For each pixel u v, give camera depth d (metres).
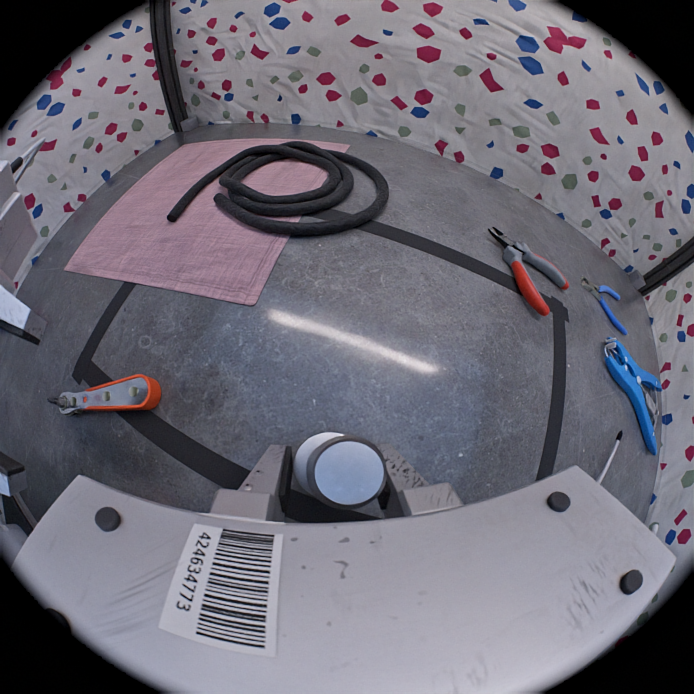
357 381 0.153
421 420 0.148
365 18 0.092
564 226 0.276
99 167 0.196
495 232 0.228
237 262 0.176
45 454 0.088
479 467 0.139
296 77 0.208
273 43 0.139
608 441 0.151
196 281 0.166
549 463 0.141
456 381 0.160
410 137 0.281
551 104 0.129
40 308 0.136
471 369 0.164
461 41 0.098
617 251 0.261
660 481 0.119
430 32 0.098
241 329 0.157
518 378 0.166
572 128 0.143
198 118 0.289
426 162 0.275
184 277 0.167
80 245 0.172
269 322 0.161
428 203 0.231
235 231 0.188
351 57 0.165
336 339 0.162
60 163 0.110
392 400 0.151
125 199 0.205
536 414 0.156
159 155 0.255
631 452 0.147
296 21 0.099
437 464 0.138
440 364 0.163
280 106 0.267
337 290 0.176
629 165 0.123
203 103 0.253
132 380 0.122
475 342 0.173
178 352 0.146
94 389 0.114
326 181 0.228
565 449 0.147
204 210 0.197
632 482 0.133
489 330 0.178
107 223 0.187
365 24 0.103
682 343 0.156
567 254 0.243
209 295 0.163
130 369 0.136
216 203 0.202
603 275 0.248
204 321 0.156
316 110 0.269
